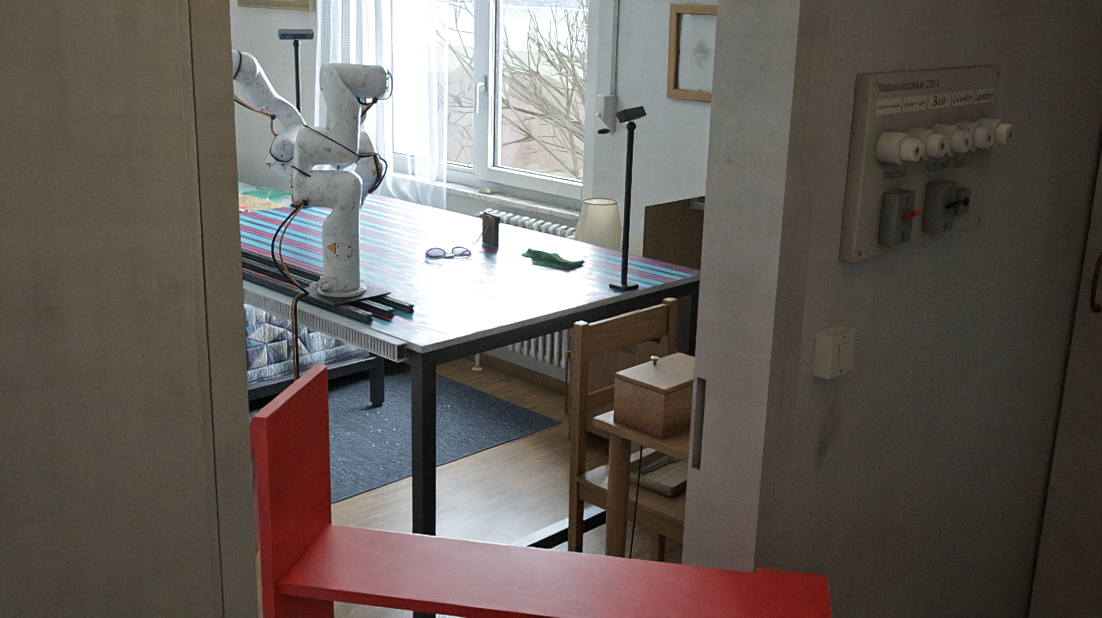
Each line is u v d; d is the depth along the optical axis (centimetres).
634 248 402.9
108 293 79.9
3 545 79.4
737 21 169.6
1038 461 273.0
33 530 80.4
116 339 81.0
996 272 232.4
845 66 175.8
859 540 213.7
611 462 251.9
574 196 465.3
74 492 81.6
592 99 449.2
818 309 185.4
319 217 399.9
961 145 190.2
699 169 411.6
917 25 188.8
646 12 416.4
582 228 407.8
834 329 188.1
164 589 87.7
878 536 219.1
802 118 168.2
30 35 73.0
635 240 402.1
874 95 177.9
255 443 155.5
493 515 372.1
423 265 336.5
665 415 238.0
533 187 481.5
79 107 75.8
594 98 448.4
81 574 83.3
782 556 194.1
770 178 170.3
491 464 411.3
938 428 228.3
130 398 82.6
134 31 76.9
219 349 106.9
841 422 199.0
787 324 177.3
